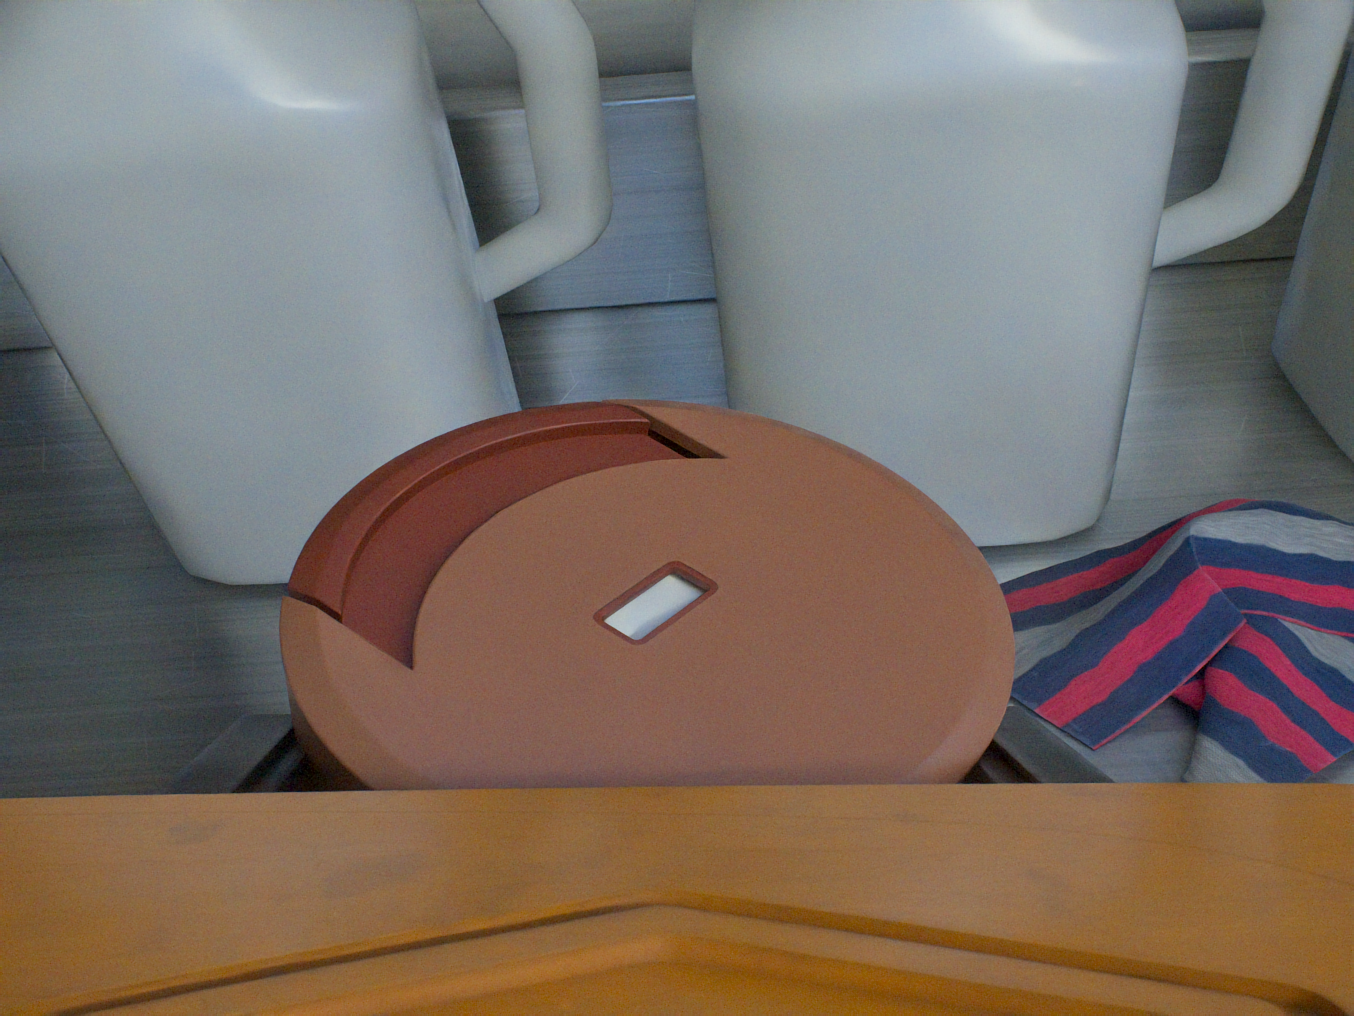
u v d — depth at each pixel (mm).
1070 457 530
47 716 480
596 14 544
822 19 549
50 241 571
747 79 536
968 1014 53
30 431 578
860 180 562
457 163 550
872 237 583
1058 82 532
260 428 570
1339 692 445
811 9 546
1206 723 432
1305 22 557
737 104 535
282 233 572
